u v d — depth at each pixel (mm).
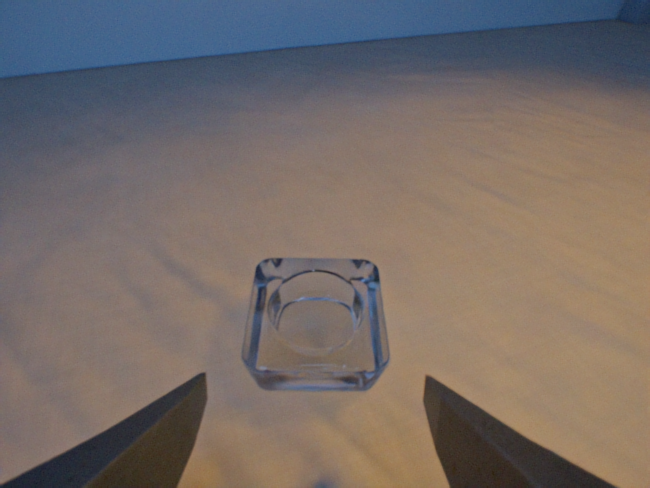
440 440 104
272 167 288
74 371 166
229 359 172
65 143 309
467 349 178
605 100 393
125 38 425
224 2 435
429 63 464
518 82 424
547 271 215
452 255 223
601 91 411
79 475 67
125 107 360
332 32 501
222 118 346
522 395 162
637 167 298
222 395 160
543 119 357
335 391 162
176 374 166
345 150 308
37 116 344
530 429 152
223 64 448
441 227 241
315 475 139
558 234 238
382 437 149
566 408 158
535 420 154
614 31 593
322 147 311
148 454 84
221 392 161
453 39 540
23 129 326
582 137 333
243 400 158
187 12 429
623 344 181
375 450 145
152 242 226
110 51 428
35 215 243
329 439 148
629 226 245
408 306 195
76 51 417
